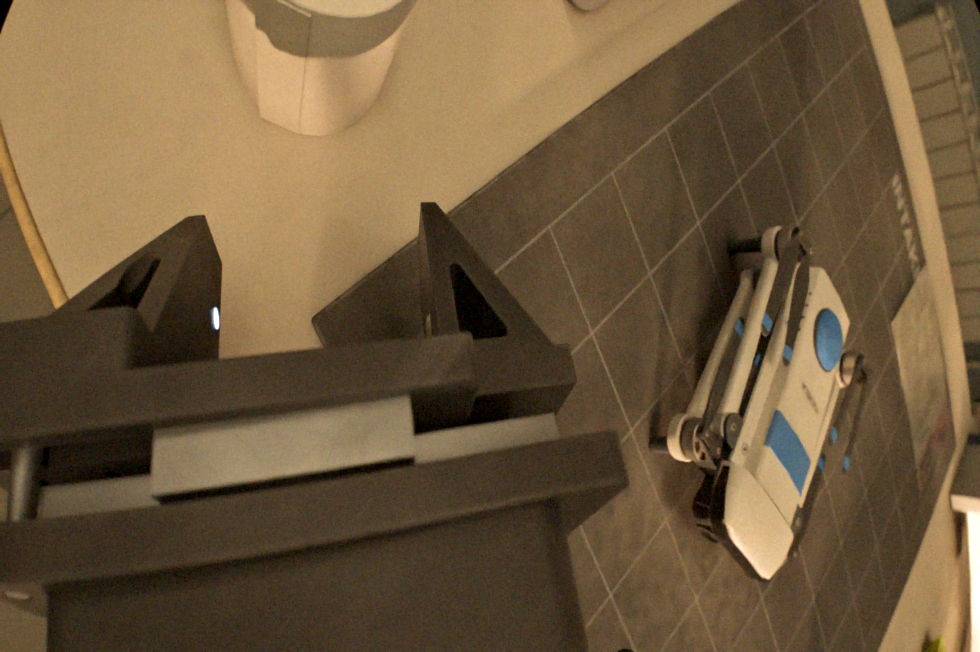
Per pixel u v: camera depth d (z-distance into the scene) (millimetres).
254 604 64
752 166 316
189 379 70
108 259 166
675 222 284
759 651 317
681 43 290
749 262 313
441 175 225
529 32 246
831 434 264
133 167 170
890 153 415
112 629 59
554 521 78
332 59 148
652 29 284
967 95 1177
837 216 365
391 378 77
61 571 56
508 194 235
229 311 185
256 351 190
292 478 71
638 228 271
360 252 208
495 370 109
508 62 241
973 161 1236
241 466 69
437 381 78
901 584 420
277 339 193
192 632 61
